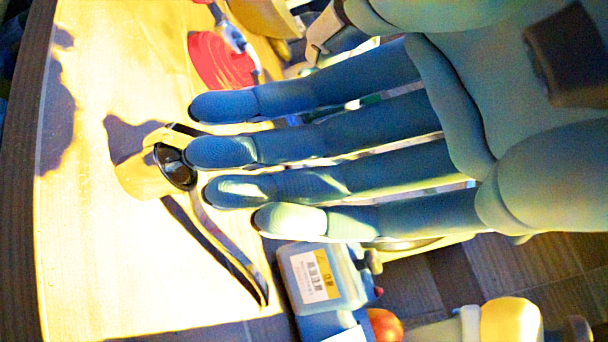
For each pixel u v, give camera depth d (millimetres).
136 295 186
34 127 175
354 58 126
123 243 195
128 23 295
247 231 337
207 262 259
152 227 223
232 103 126
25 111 184
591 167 52
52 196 165
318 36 122
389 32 93
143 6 332
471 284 634
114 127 230
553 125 64
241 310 271
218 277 262
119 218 201
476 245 656
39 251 147
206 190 117
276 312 314
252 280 274
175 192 216
